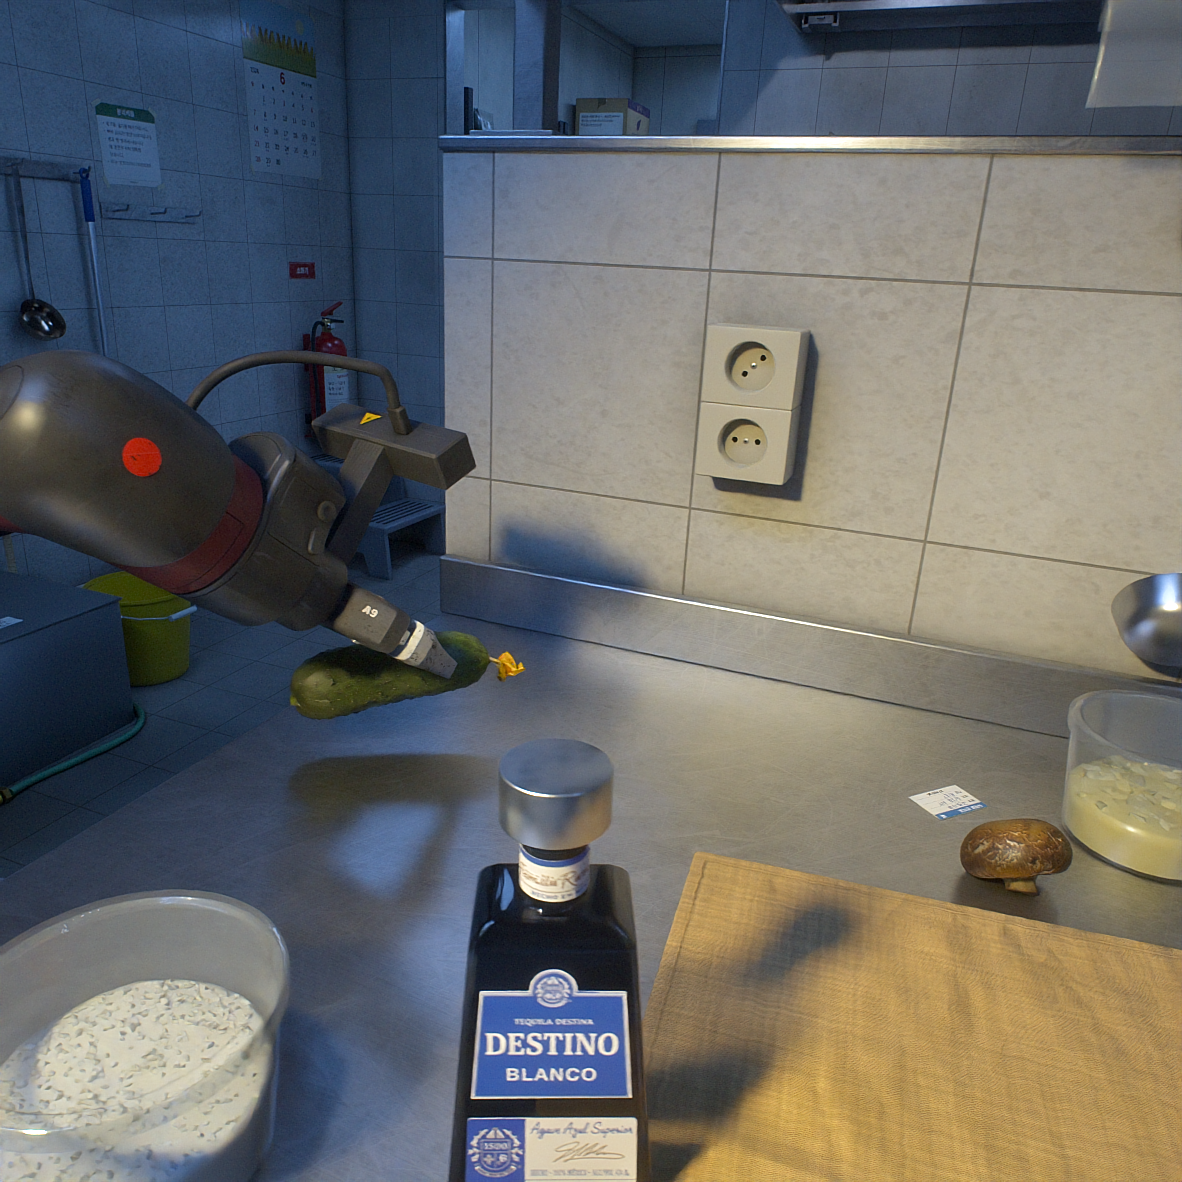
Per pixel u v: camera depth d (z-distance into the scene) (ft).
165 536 1.518
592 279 2.634
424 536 12.981
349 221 12.208
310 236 11.569
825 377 2.474
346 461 1.980
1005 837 1.779
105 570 9.582
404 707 2.456
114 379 1.444
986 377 2.328
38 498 1.402
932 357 2.361
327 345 11.529
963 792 2.178
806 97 9.801
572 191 2.581
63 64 8.251
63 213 8.490
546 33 2.625
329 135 11.577
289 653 9.585
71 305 8.720
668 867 1.860
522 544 2.979
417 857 1.853
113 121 8.795
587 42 17.759
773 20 9.703
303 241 11.469
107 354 8.964
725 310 2.520
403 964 1.574
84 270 8.783
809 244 2.391
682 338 2.587
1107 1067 1.433
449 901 1.732
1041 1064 1.432
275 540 1.697
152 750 7.650
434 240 11.883
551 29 2.645
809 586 2.662
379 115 11.660
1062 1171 1.262
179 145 9.536
